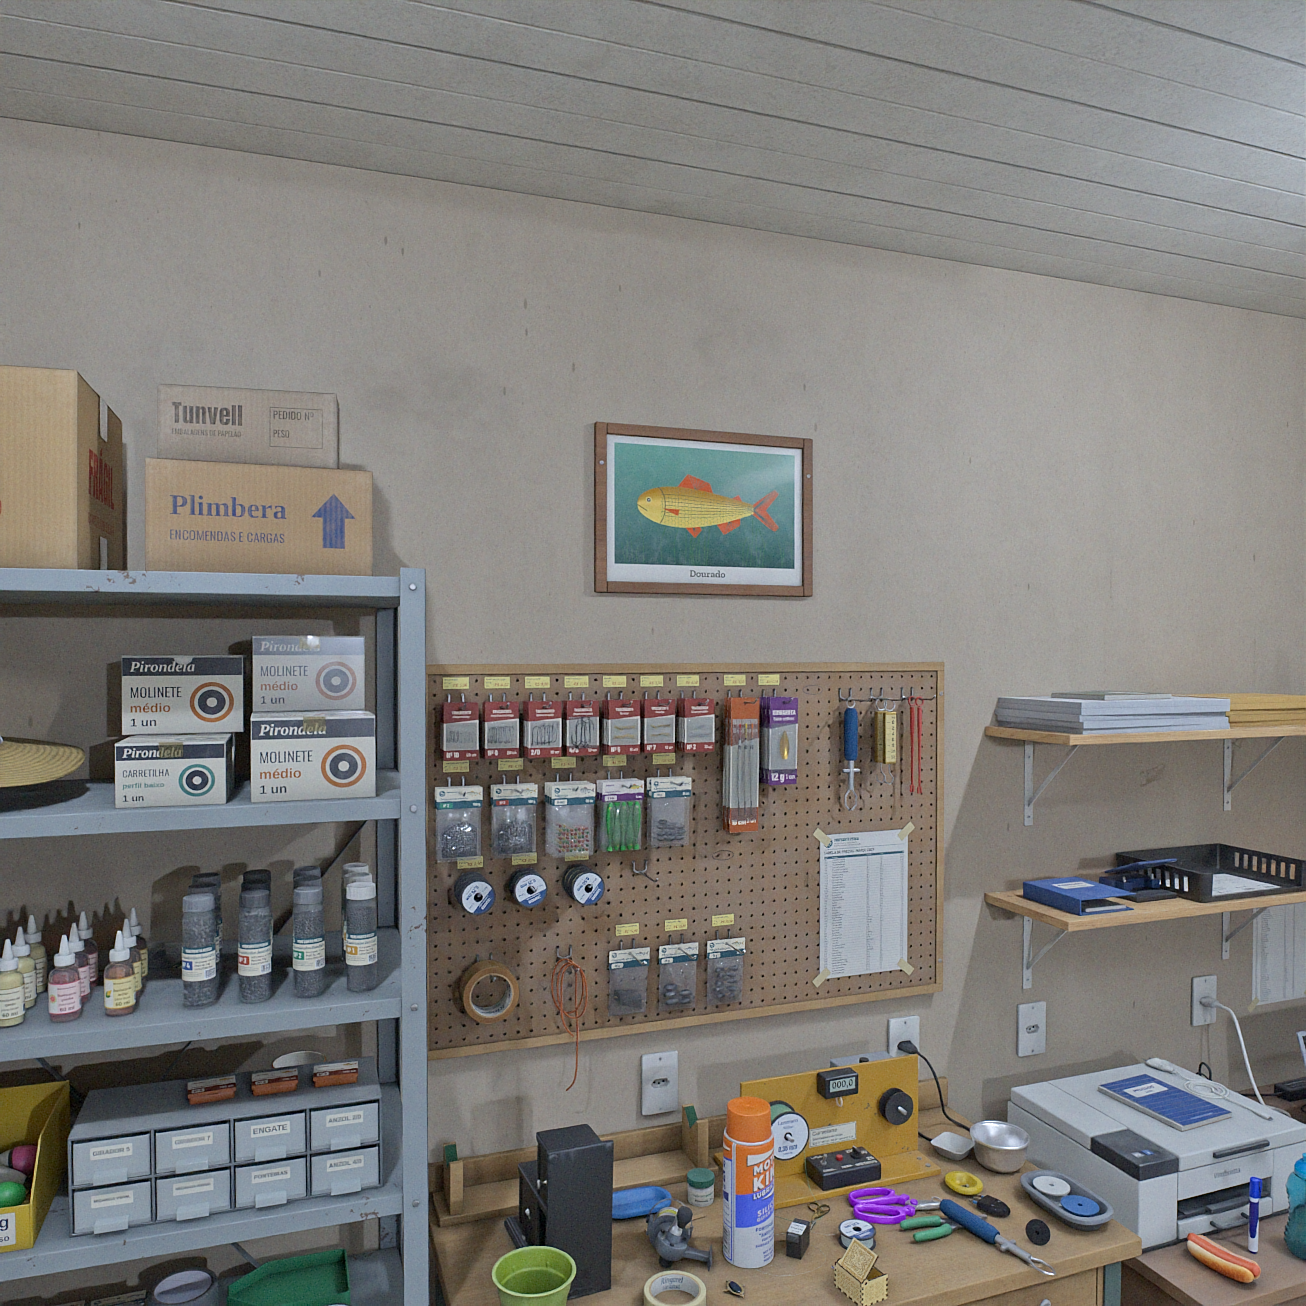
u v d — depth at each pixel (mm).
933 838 2156
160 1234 1305
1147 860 2252
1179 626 2415
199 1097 1396
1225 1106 2029
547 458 1886
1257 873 2346
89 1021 1308
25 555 1280
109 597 1406
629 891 1925
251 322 1710
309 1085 1460
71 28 1355
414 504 1805
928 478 2170
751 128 1633
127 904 1653
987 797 2229
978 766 2220
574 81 1496
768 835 2023
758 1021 2043
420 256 1805
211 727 1494
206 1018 1323
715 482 1993
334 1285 1666
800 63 1449
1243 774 2425
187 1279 1620
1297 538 2548
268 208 1717
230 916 1706
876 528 2127
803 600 2070
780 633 2053
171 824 1306
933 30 1369
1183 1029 2431
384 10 1325
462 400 1832
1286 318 2531
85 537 1344
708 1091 2007
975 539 2213
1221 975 2472
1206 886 2117
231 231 1698
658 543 1954
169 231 1665
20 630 1597
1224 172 1771
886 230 2031
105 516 1466
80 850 1629
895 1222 1716
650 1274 1578
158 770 1326
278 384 1726
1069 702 2027
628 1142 1922
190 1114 1365
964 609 2204
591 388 1914
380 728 1774
